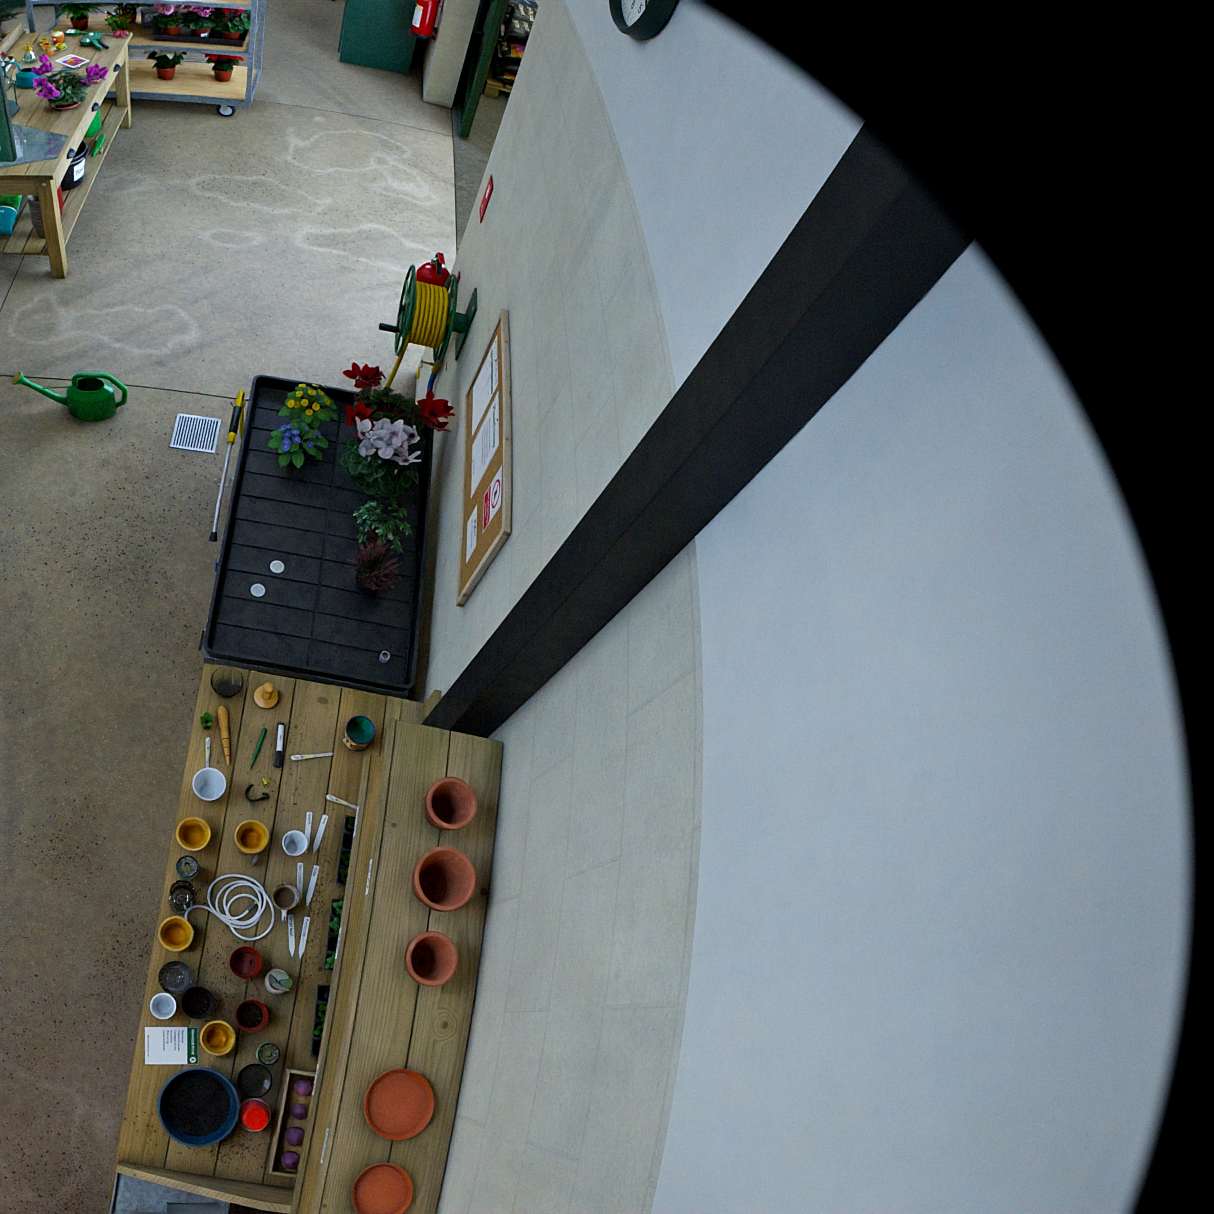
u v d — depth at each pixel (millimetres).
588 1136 1201
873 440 648
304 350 3937
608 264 1402
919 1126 531
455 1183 1754
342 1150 1846
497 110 4376
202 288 4002
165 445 3840
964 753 538
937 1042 532
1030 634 444
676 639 1153
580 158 1503
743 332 755
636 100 1122
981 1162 441
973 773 525
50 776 3604
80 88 3165
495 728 2049
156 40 3675
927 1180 501
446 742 1978
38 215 3644
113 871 3549
